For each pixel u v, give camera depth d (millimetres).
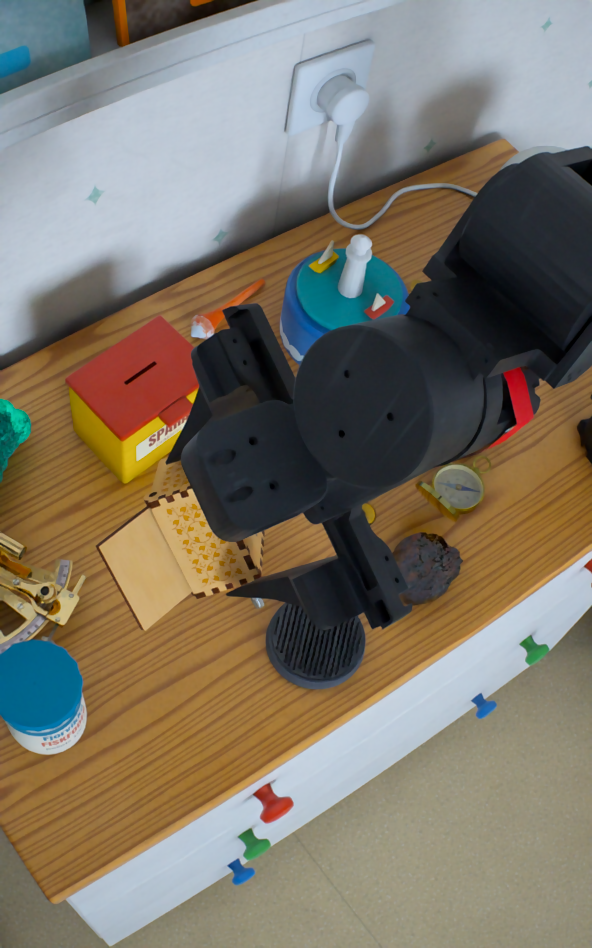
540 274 415
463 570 911
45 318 965
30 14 599
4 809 765
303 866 1514
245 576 591
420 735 1417
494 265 430
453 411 405
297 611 859
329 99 920
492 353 409
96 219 899
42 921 1422
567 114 1266
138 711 818
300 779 1031
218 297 1019
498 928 1496
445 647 876
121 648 842
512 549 927
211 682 838
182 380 871
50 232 874
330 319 936
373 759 1304
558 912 1516
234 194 995
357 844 1540
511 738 1649
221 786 798
